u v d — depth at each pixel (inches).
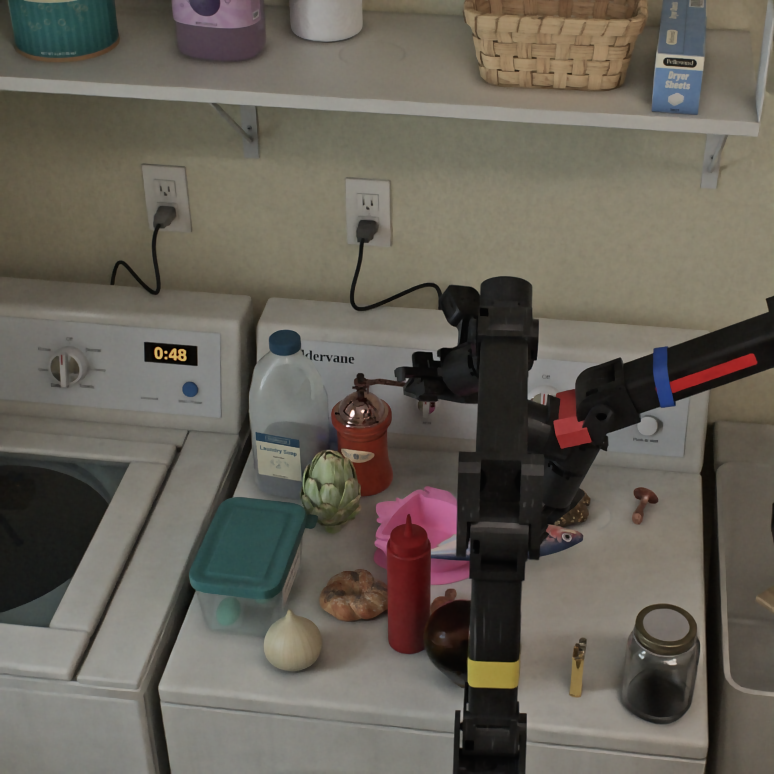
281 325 85.36
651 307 88.46
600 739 68.78
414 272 89.28
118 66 73.24
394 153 84.82
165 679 71.21
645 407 67.75
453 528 79.61
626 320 89.23
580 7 74.25
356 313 86.39
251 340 88.71
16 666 71.34
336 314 86.28
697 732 68.64
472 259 88.21
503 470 56.27
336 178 86.27
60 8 72.07
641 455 84.99
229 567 72.41
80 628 73.50
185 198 88.20
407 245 88.25
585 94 70.76
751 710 73.78
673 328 85.26
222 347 86.10
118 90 71.67
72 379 86.85
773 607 75.04
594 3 74.17
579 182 84.31
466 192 85.66
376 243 88.22
